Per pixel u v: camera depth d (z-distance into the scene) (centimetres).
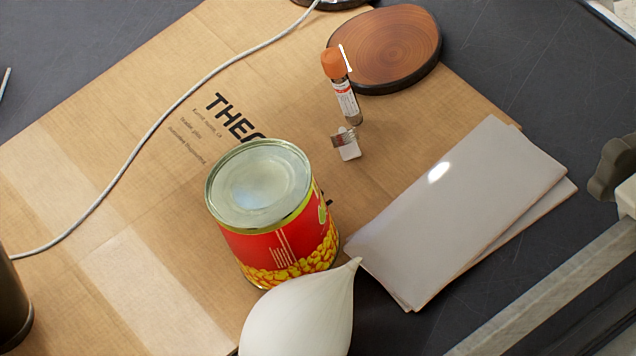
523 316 88.9
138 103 124.7
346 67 112.2
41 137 125.1
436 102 116.7
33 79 130.2
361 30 121.8
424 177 110.9
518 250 107.0
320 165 115.8
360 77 118.7
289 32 125.2
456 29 121.3
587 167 109.8
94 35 131.6
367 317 106.8
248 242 105.0
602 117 112.3
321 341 99.6
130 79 126.6
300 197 104.2
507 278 105.9
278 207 104.2
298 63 122.8
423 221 108.6
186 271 112.9
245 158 107.6
